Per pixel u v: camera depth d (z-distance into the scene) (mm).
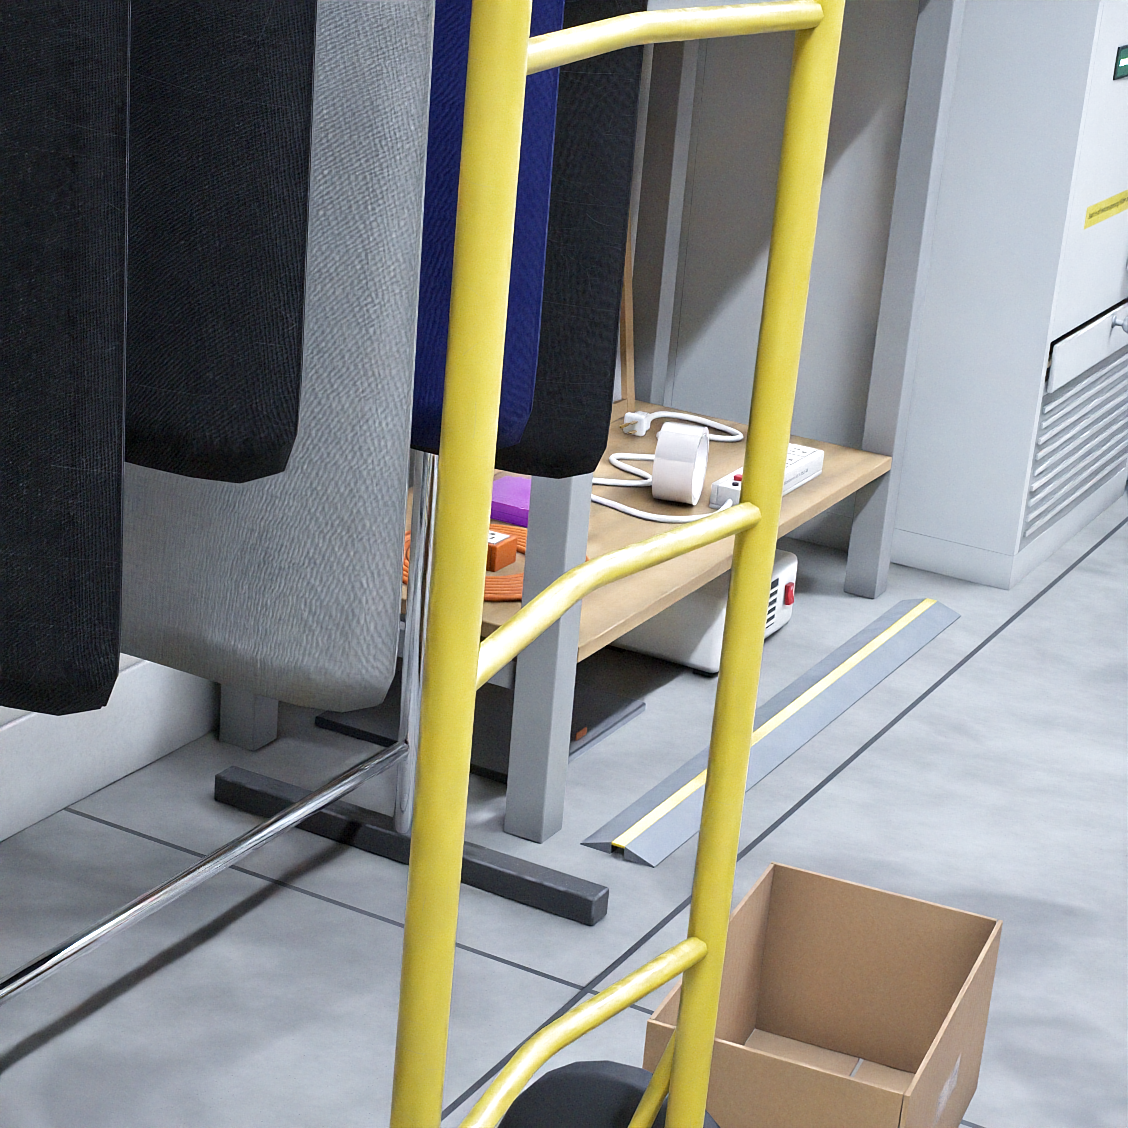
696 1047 1486
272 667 1650
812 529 3307
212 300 1433
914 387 3178
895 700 2787
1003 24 2991
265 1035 1976
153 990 2030
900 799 2524
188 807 2368
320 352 1563
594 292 1805
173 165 1416
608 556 1255
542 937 2173
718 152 3227
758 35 3155
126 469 1667
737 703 1406
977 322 3111
